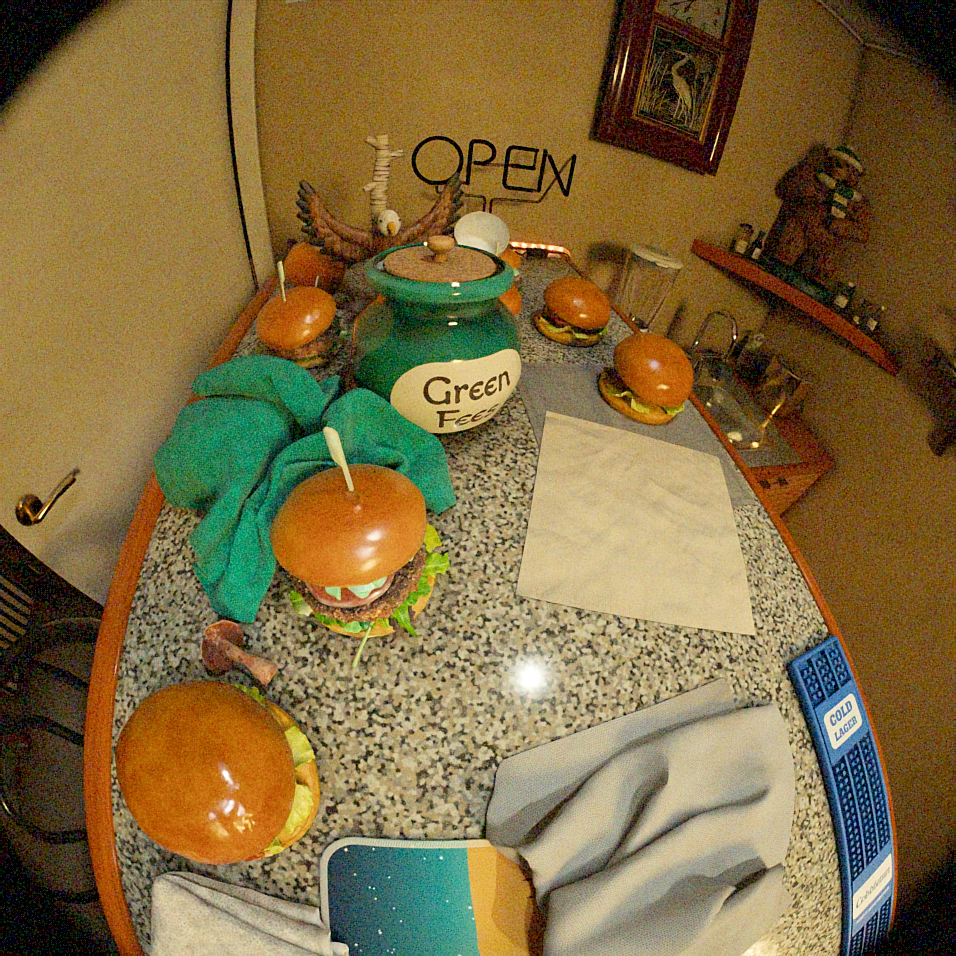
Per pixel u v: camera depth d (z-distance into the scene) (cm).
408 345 28.4
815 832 14.5
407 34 42.2
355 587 21.6
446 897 13.7
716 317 111.4
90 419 48.1
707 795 17.7
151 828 8.6
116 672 18.3
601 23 41.8
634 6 34.4
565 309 50.1
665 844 14.7
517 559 30.1
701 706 22.8
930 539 57.5
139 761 10.4
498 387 32.4
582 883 13.3
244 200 62.0
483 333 29.6
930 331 51.6
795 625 27.5
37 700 67.5
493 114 59.8
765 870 13.3
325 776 18.1
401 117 57.5
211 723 13.7
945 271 40.8
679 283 100.0
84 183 27.3
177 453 24.2
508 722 21.9
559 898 12.7
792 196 67.3
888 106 30.1
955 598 46.7
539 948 11.3
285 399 27.0
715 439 43.6
